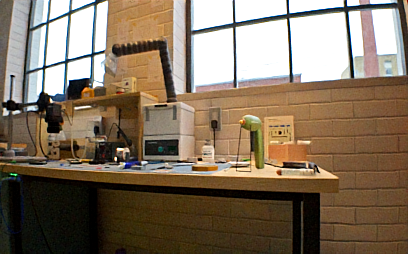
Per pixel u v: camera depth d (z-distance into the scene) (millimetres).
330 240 1110
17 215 983
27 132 1950
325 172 623
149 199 1473
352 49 1302
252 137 736
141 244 1479
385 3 1240
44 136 1636
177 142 1152
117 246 1544
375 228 1039
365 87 1086
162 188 728
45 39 2248
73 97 1564
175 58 1490
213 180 611
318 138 1155
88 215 1485
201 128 1374
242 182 584
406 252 976
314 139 1161
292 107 1205
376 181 1050
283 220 1194
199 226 1350
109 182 729
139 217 1492
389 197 1024
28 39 2353
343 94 1122
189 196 1380
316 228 547
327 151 1137
